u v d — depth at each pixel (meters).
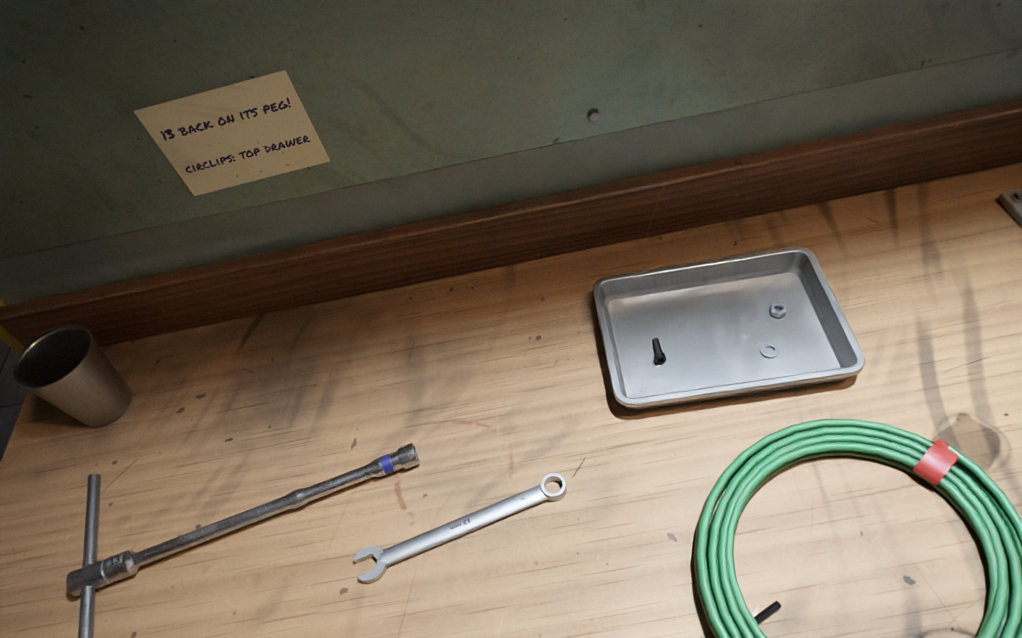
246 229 0.692
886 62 0.615
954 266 0.648
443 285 0.732
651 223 0.714
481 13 0.536
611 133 0.659
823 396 0.585
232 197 0.637
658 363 0.624
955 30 0.599
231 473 0.627
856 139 0.671
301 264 0.696
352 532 0.574
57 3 0.492
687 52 0.583
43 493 0.645
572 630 0.500
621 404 0.586
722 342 0.631
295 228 0.699
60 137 0.570
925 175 0.711
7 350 2.097
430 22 0.536
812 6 0.566
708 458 0.567
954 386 0.573
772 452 0.543
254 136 0.591
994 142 0.688
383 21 0.531
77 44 0.515
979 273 0.639
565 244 0.721
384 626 0.522
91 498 0.614
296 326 0.727
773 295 0.655
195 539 0.575
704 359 0.623
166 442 0.660
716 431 0.580
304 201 0.675
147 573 0.578
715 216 0.718
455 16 0.535
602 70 0.586
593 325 0.669
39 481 0.654
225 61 0.539
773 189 0.699
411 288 0.736
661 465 0.569
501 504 0.561
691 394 0.577
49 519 0.626
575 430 0.601
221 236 0.695
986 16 0.593
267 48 0.536
